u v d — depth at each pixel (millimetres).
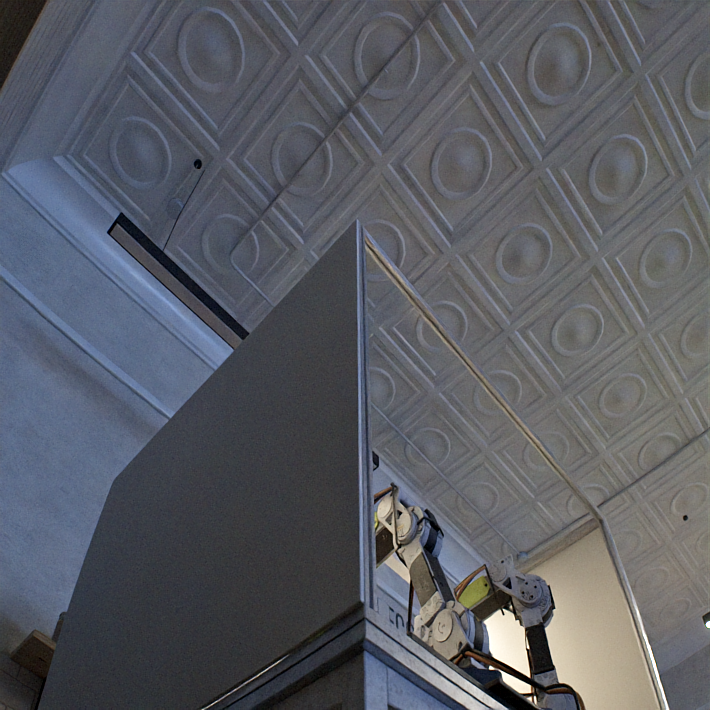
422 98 2680
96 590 1098
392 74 2623
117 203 2916
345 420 714
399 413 3650
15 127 2424
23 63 1939
